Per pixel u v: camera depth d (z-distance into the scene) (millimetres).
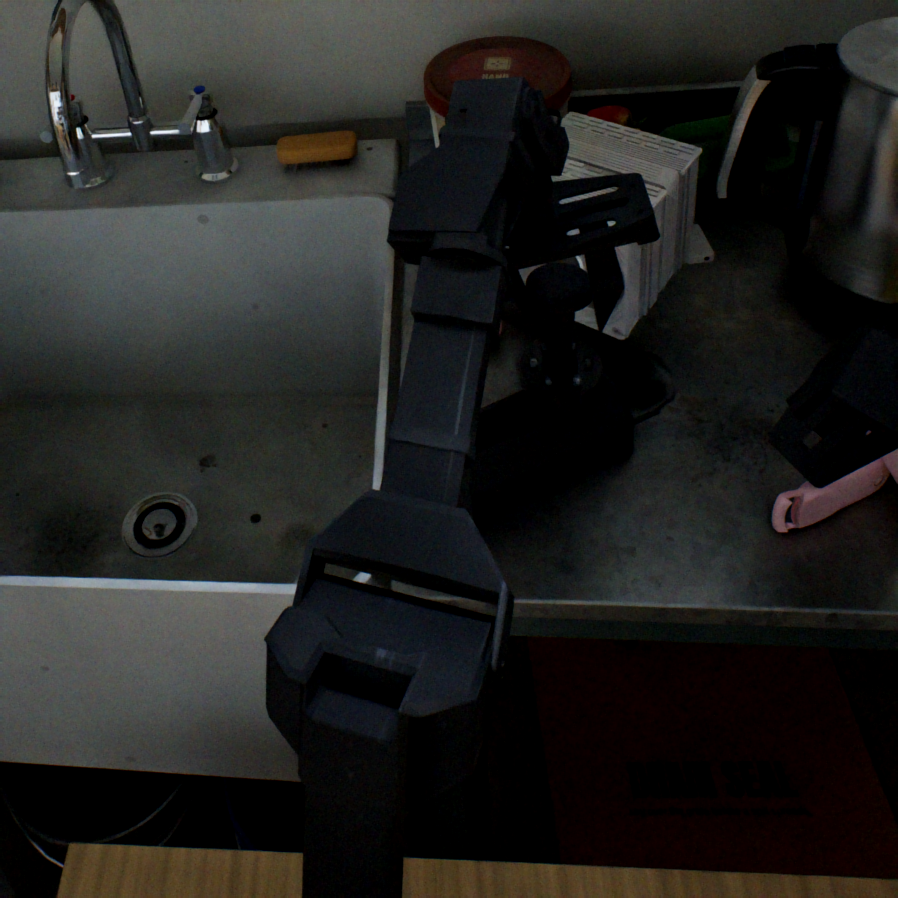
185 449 1303
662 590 735
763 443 822
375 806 438
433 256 589
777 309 936
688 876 711
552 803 1182
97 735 973
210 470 1270
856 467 658
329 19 1267
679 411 860
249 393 1350
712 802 1157
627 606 732
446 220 590
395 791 433
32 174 1318
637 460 827
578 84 1270
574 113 968
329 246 1213
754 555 746
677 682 1270
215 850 770
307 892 457
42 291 1313
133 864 771
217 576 1147
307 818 452
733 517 773
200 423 1335
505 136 599
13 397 1417
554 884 719
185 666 869
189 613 815
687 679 1271
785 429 680
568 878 721
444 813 959
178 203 1216
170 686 894
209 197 1216
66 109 991
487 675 472
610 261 686
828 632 737
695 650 1298
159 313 1303
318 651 462
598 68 1254
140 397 1382
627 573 749
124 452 1314
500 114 610
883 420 549
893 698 1223
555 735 1241
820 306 906
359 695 460
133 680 896
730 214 1051
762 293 955
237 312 1284
